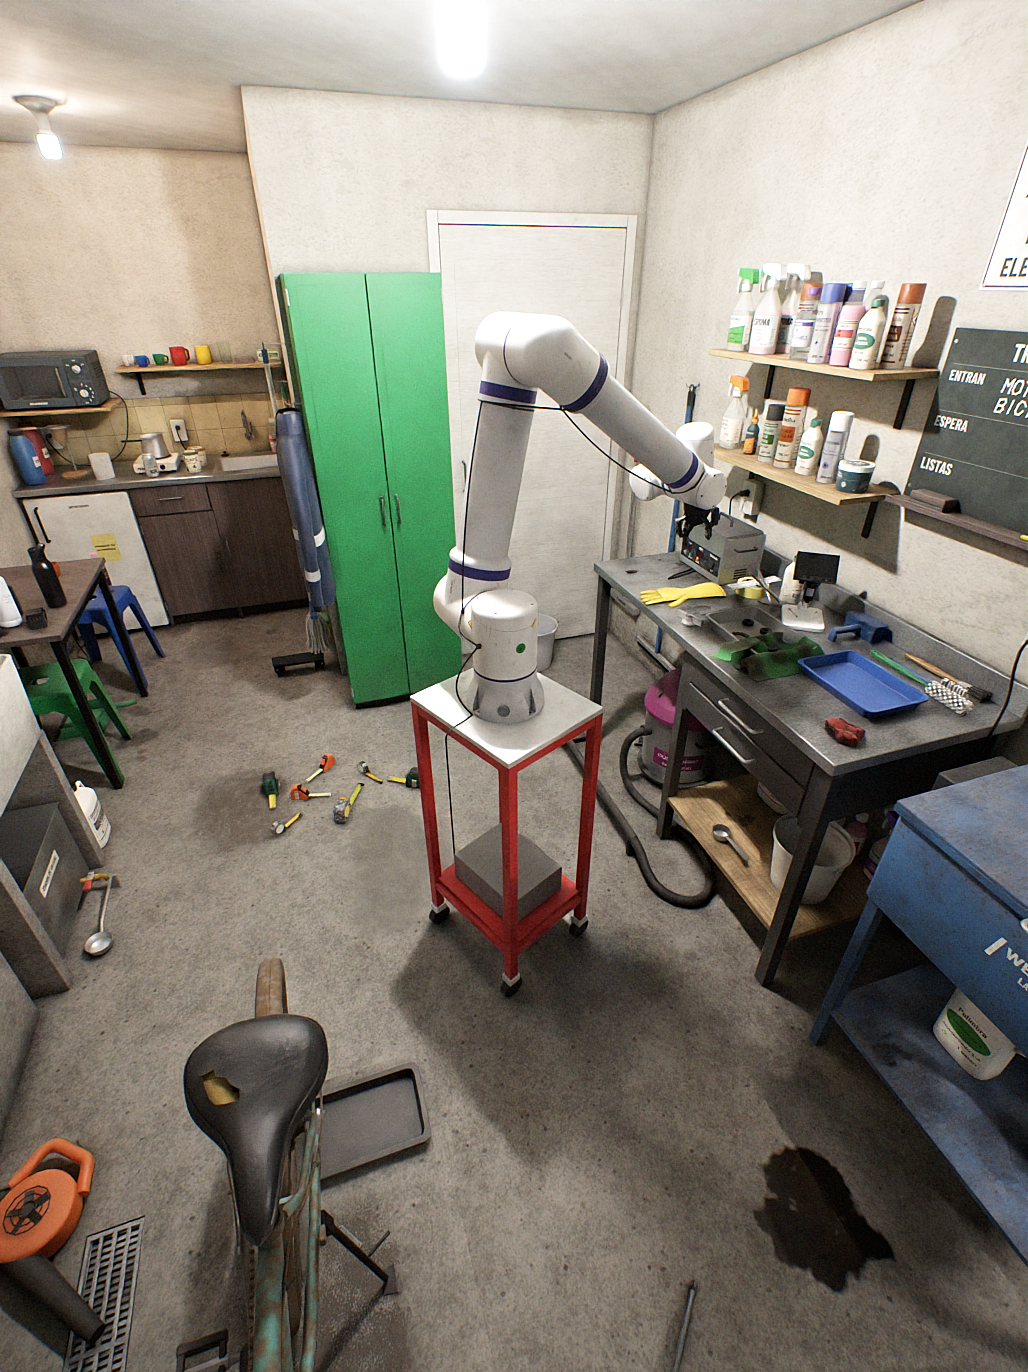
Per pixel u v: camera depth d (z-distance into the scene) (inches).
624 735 119.45
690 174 98.28
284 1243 40.76
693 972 78.53
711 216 95.43
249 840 97.35
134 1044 71.37
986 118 58.40
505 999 75.67
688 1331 51.73
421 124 95.57
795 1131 63.84
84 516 138.79
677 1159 61.85
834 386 79.54
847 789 64.03
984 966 48.70
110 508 139.58
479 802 104.25
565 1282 54.29
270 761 113.36
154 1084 67.80
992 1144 56.79
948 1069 62.19
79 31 68.47
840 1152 62.29
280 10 63.39
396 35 69.97
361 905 87.07
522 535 134.16
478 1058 69.94
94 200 129.90
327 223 97.98
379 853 95.04
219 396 153.55
